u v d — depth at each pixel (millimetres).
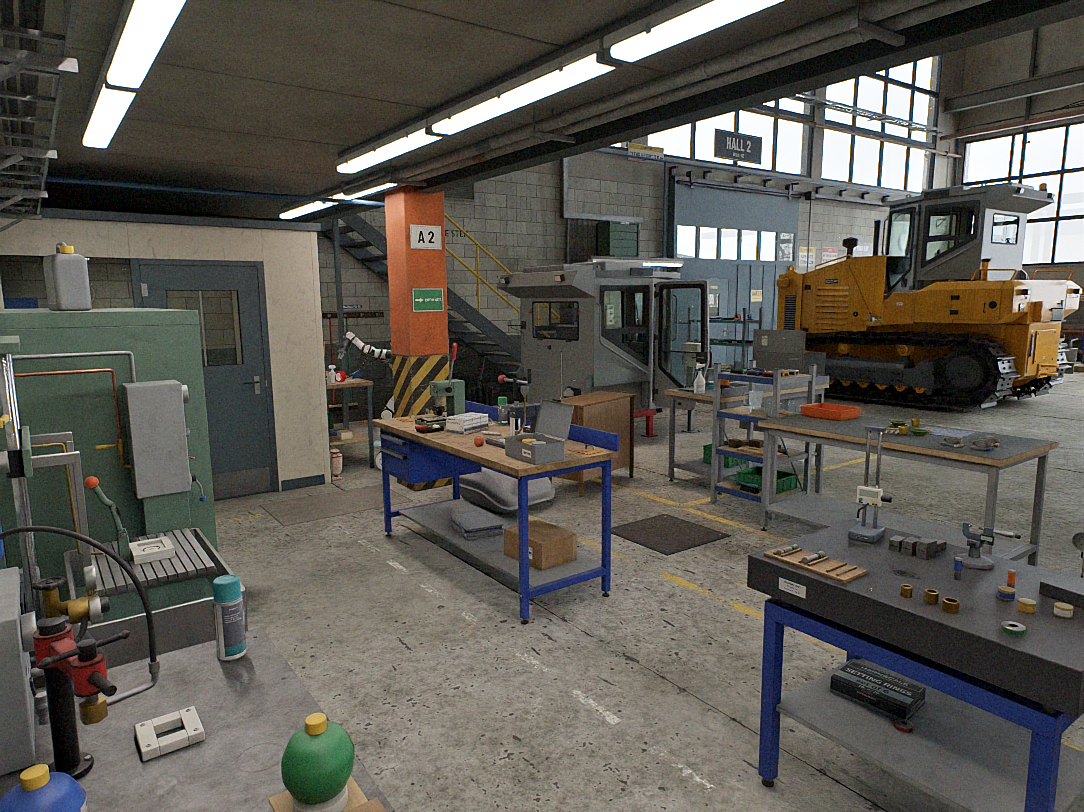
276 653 1771
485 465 3981
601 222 12246
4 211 4621
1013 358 9995
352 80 3458
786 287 13048
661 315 8198
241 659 1744
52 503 2741
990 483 4002
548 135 3980
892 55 2776
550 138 3993
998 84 18605
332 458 6854
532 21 2744
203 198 7402
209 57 3126
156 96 3716
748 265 14761
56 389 2705
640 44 2631
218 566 2519
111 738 1440
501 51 3071
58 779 1111
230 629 1728
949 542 4514
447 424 4665
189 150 5043
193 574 2279
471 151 4543
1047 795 1814
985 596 2113
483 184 11023
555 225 11924
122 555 2350
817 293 12553
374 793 1268
